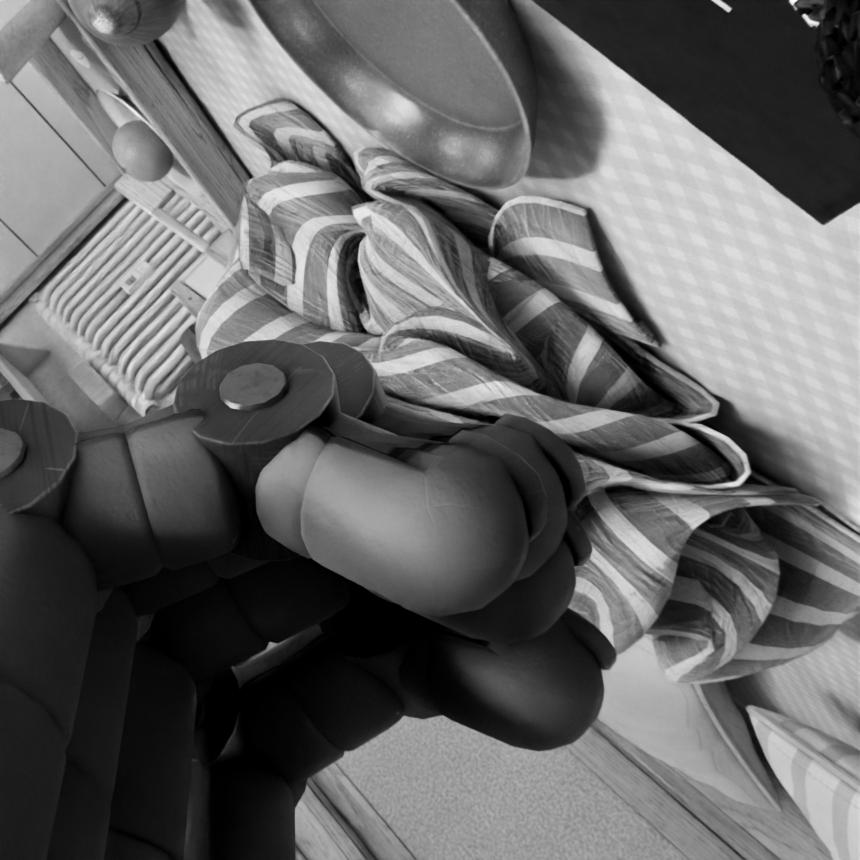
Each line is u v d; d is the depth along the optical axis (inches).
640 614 21.67
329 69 21.79
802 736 31.75
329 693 5.59
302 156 29.24
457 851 54.67
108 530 3.78
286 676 5.70
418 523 3.44
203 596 5.27
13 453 3.85
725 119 12.63
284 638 5.48
